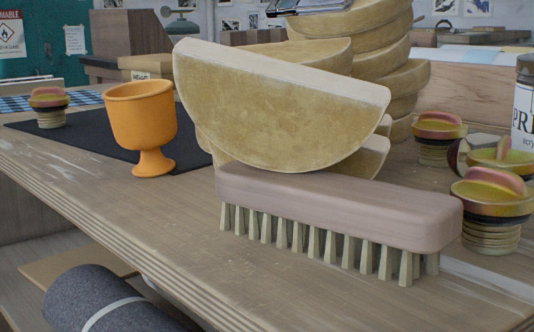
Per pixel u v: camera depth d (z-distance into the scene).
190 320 0.832
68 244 1.108
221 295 0.321
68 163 0.598
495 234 0.355
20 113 0.886
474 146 0.597
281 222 0.377
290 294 0.320
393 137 0.636
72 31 4.503
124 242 0.413
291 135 0.373
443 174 0.528
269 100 0.364
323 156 0.376
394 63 0.596
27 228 1.133
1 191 1.089
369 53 0.587
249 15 5.365
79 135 0.711
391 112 0.626
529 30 3.309
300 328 0.286
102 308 0.707
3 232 1.106
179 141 0.667
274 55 0.501
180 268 0.355
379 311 0.300
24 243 1.118
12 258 1.052
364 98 0.352
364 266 0.340
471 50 0.879
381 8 0.555
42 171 0.571
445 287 0.323
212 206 0.461
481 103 0.749
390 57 0.589
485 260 0.354
